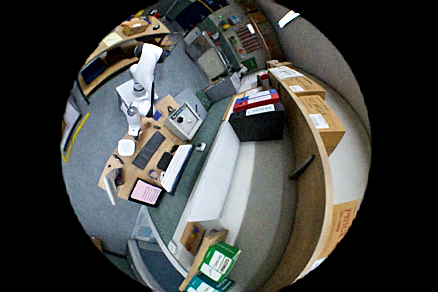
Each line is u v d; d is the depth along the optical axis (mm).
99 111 517
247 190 425
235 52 1765
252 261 170
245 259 191
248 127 489
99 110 513
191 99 1196
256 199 370
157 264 413
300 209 192
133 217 827
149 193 679
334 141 148
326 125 158
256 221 302
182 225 463
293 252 83
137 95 631
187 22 948
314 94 255
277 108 328
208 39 1283
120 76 654
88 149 405
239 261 192
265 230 254
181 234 415
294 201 261
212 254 175
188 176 760
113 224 467
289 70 524
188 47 1545
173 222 510
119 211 662
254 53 1605
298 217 183
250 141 621
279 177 369
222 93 1560
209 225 394
